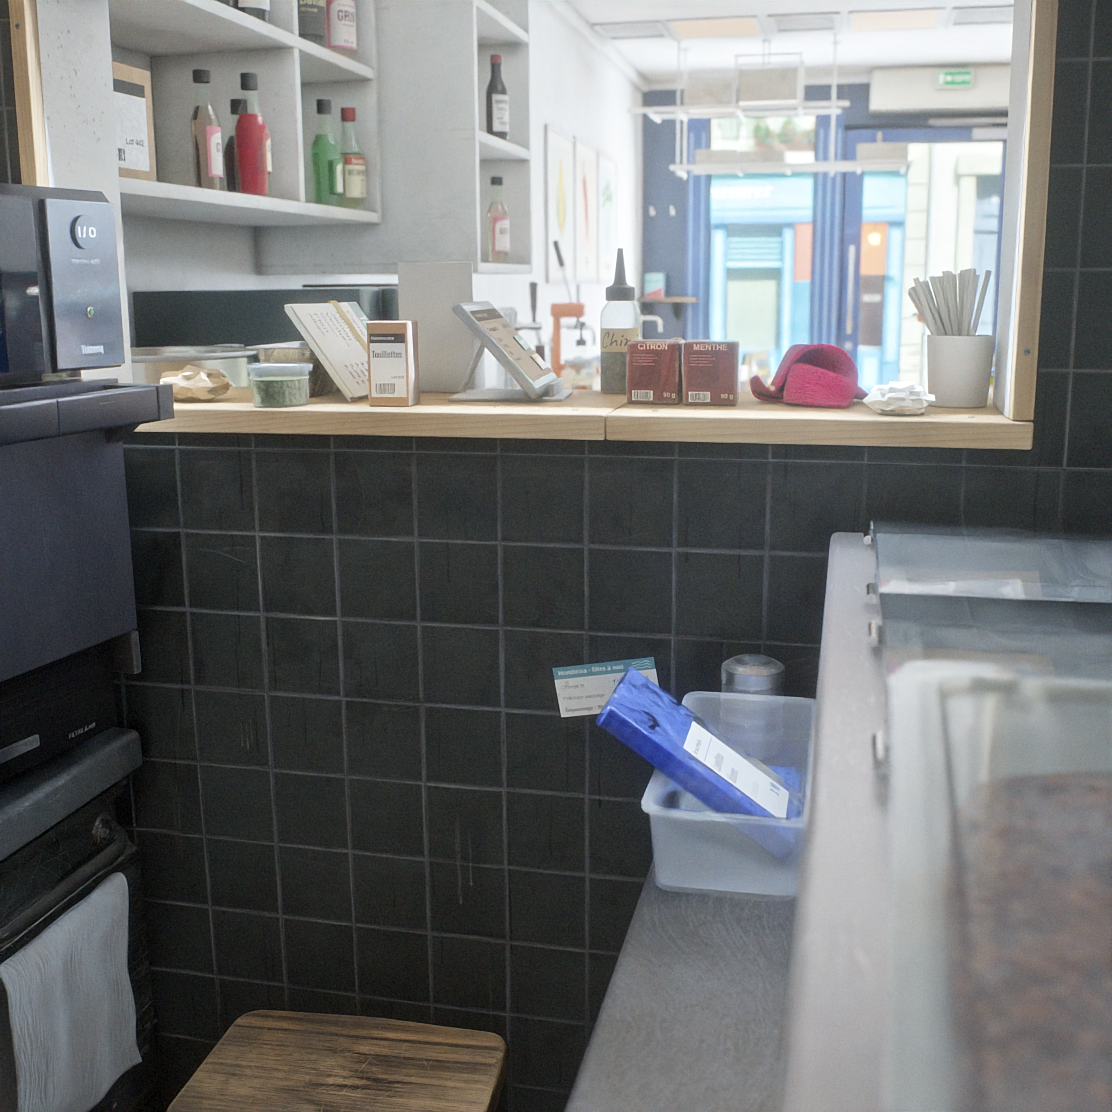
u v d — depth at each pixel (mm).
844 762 688
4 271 1225
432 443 1440
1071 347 1265
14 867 1375
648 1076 796
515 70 3115
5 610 1274
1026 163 1224
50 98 1481
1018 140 1284
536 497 1425
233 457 1500
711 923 989
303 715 1551
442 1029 1538
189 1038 1697
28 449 1289
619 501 1405
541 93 5390
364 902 1587
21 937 1375
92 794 1481
